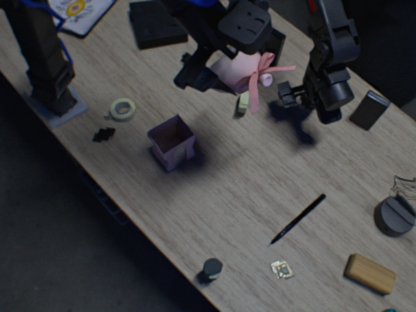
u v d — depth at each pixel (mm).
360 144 874
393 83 1884
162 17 896
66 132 726
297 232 727
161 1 369
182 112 811
